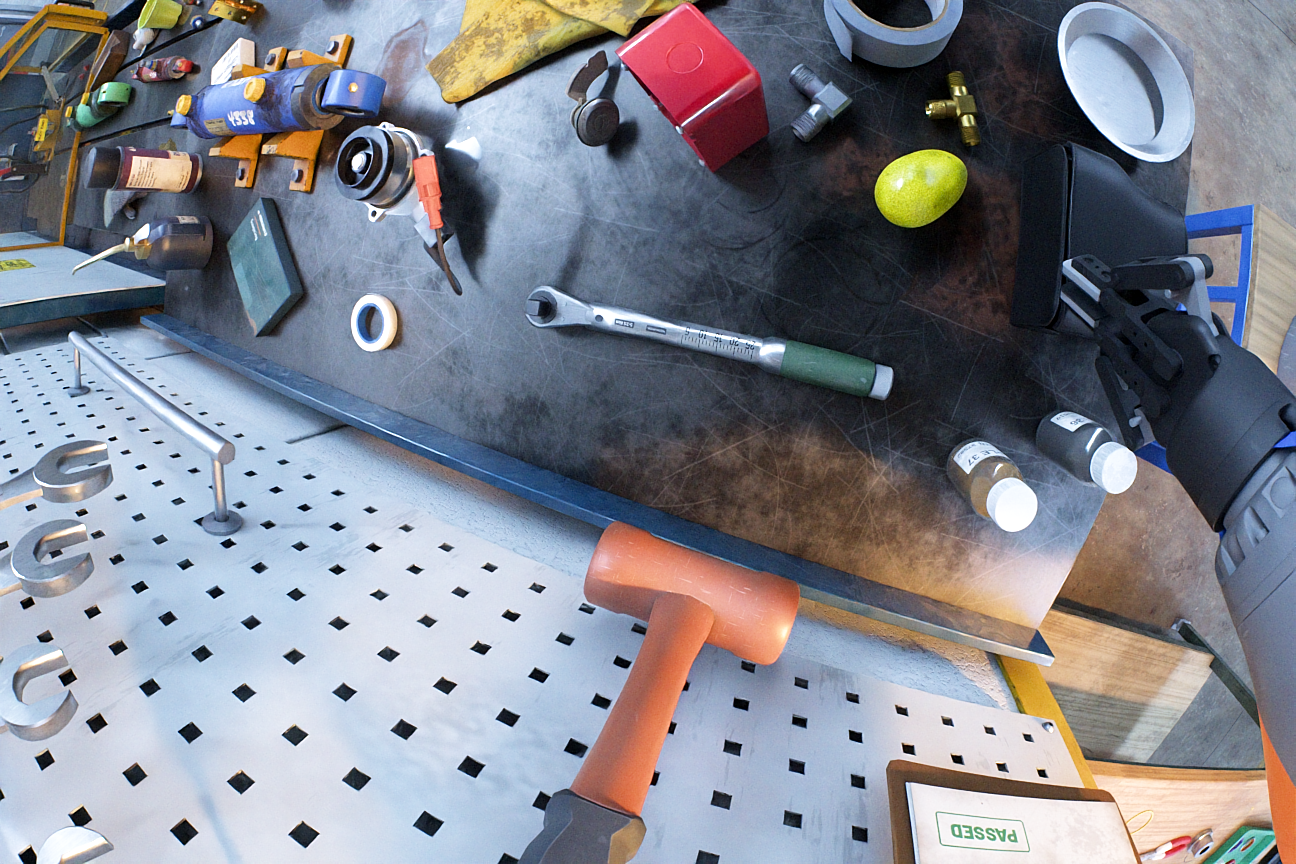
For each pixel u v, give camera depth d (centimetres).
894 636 44.1
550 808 14.8
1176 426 16.4
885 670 38.8
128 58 64.1
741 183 39.7
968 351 38.3
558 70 40.6
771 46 36.0
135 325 65.2
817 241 39.4
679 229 41.8
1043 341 36.3
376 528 35.9
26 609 13.8
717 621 27.5
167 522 26.7
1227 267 87.4
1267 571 10.3
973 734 29.2
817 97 34.4
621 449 47.6
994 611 42.4
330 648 24.0
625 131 40.8
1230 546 12.8
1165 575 111.9
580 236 43.9
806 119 35.2
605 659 30.4
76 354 33.9
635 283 43.8
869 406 41.4
